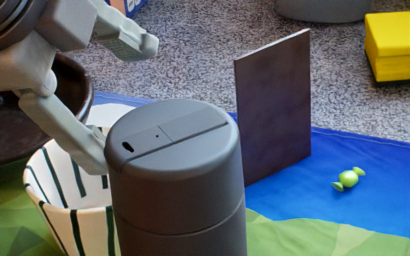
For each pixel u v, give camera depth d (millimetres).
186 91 879
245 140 730
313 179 759
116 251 679
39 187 695
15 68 573
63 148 642
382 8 986
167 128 545
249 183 755
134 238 548
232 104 857
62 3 574
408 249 683
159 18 1000
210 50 938
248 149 737
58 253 706
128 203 534
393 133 803
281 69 718
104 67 925
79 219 645
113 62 932
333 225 711
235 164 536
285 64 718
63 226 658
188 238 537
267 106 727
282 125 747
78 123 636
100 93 885
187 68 913
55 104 616
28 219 741
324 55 916
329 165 772
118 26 677
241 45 942
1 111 846
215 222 539
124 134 545
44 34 584
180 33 970
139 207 530
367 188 744
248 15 992
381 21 875
